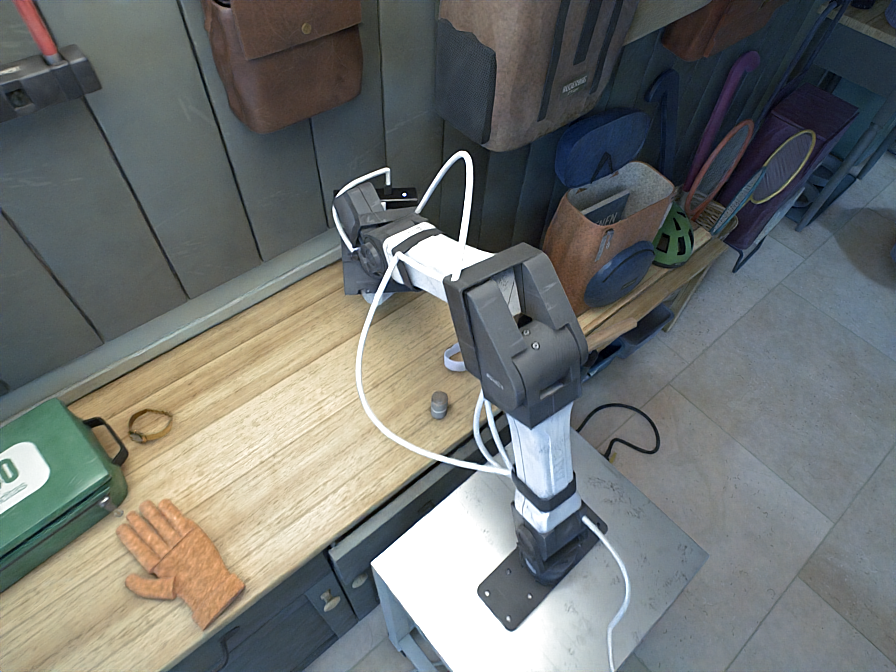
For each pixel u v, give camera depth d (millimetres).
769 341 2040
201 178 767
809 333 2071
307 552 780
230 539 785
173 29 624
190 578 736
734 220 1925
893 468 1774
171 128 694
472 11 729
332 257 1074
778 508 1679
